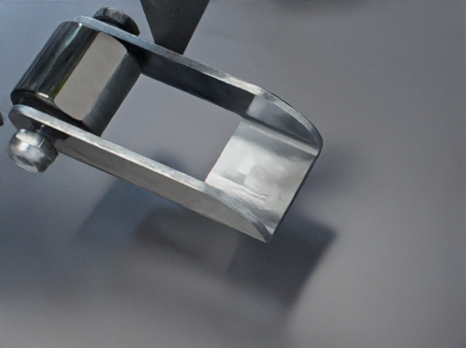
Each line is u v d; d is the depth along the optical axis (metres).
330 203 0.558
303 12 0.614
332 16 0.611
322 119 0.581
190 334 0.530
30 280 0.548
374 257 0.543
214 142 0.578
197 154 0.576
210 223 0.557
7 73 0.606
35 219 0.563
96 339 0.532
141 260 0.550
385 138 0.574
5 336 0.535
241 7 0.618
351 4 0.614
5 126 0.590
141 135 0.583
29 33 0.617
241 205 0.497
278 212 0.517
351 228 0.551
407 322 0.527
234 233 0.554
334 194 0.560
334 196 0.560
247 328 0.530
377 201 0.557
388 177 0.563
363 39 0.603
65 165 0.577
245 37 0.608
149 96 0.594
